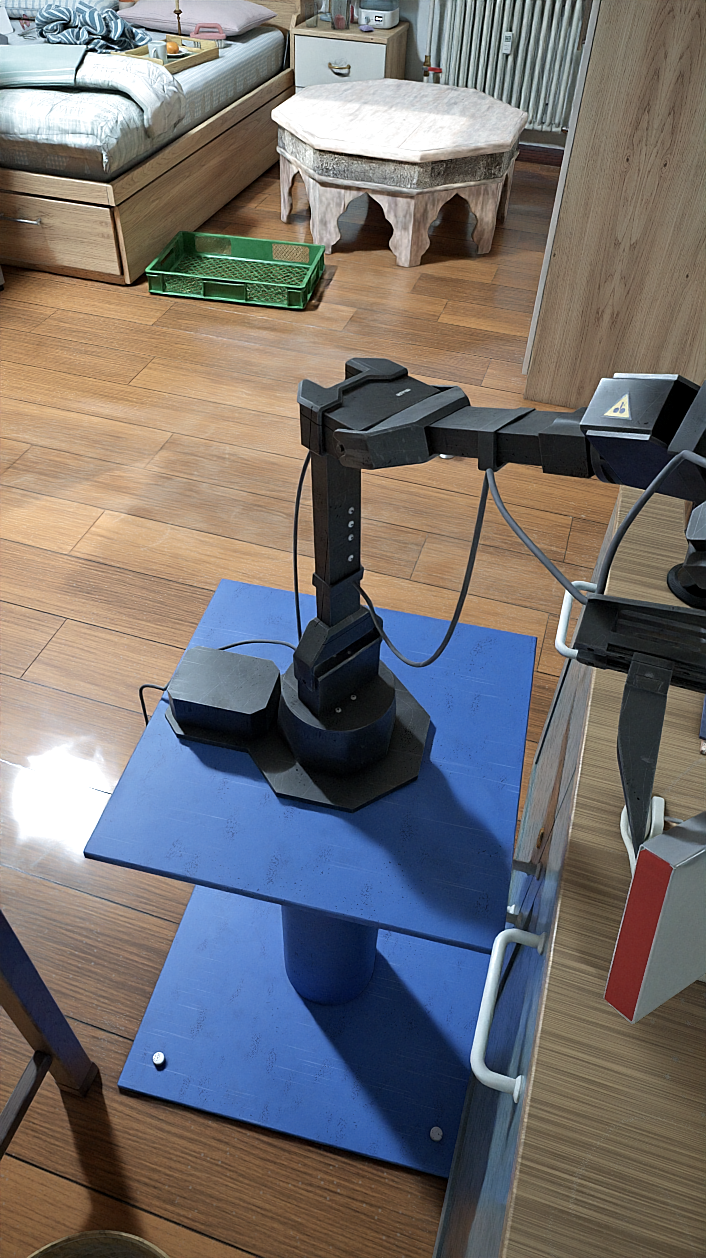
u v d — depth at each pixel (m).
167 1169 1.222
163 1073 1.301
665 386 0.436
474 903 0.830
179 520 2.263
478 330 3.081
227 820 0.887
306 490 2.373
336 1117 1.265
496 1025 1.092
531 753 1.763
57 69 2.958
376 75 4.027
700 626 0.392
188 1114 1.273
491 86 4.209
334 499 0.723
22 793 1.658
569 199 2.304
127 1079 1.293
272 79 4.029
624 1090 0.581
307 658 0.830
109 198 2.997
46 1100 1.280
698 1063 0.594
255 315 3.111
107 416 2.607
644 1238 0.521
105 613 2.011
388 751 0.944
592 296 2.463
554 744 1.279
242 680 0.951
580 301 2.483
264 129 4.047
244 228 3.687
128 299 3.172
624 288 2.420
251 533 2.235
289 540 2.219
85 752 1.730
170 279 3.156
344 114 3.426
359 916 0.817
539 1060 0.593
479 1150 0.918
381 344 2.984
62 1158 1.227
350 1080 1.302
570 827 0.726
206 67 3.565
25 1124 1.257
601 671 0.852
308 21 4.107
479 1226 0.715
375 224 3.765
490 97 3.678
